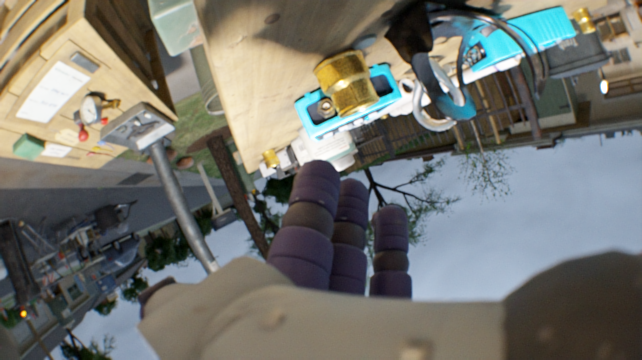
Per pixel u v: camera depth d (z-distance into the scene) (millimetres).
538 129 1406
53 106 253
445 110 153
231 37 67
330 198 72
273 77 121
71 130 372
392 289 78
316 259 57
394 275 81
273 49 90
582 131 3531
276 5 61
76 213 2144
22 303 596
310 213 65
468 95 171
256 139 285
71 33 173
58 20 169
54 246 2532
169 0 72
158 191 4595
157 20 74
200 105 1886
